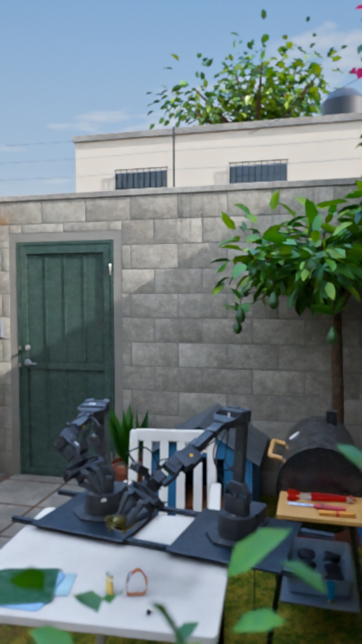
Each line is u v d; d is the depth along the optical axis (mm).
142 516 1555
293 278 3362
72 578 1639
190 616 1449
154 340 4407
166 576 1656
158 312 4384
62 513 2071
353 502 2219
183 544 1810
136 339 4442
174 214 4311
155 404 4429
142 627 1402
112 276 4466
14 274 4690
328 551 2745
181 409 4377
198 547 1788
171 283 4345
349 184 3975
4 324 4735
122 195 4399
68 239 4550
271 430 4206
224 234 4221
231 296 4231
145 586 1599
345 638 2478
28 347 4683
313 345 4098
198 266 4284
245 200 4168
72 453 1655
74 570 1693
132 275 4423
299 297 3398
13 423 4765
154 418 4440
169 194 4314
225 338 4259
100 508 2019
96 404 1980
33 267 4661
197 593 1561
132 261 4417
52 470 4694
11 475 4744
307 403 4128
